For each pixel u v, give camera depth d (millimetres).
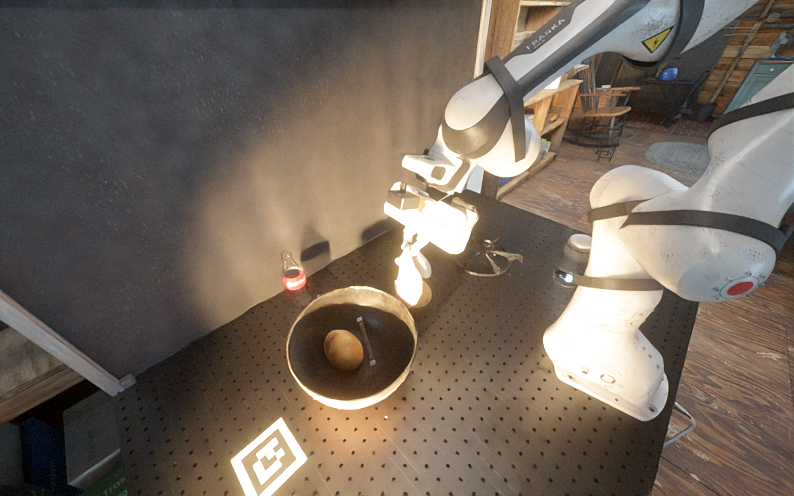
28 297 442
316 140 669
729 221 315
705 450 1163
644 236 379
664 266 354
